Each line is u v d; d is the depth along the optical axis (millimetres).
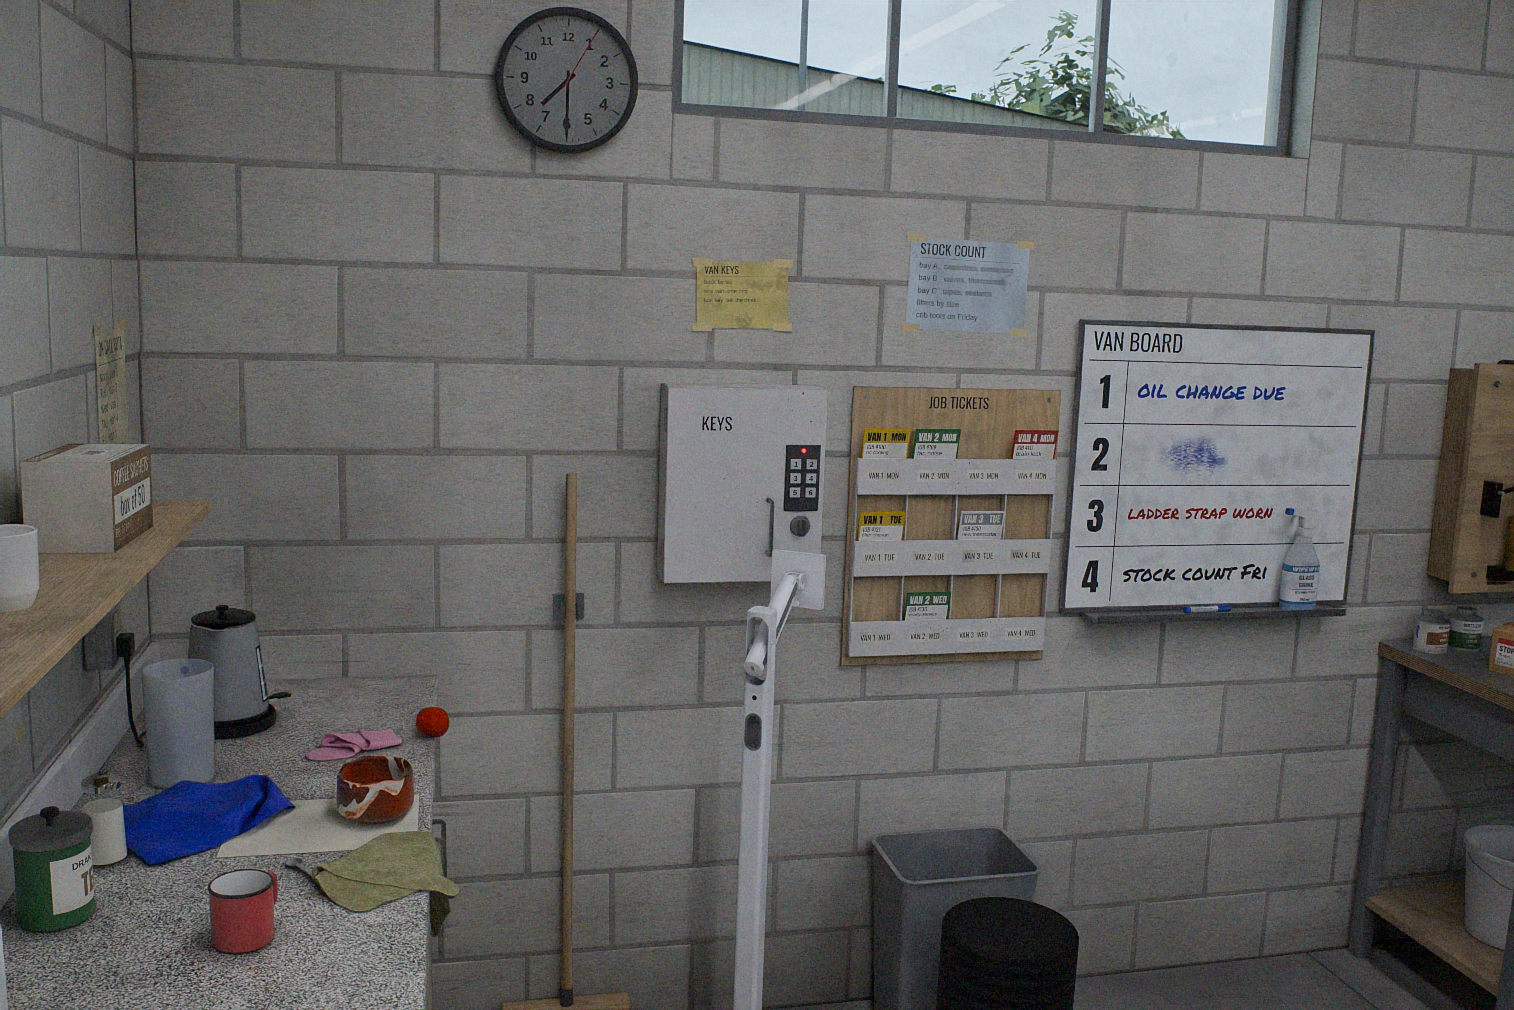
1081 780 3317
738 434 2859
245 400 2707
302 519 2772
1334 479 3332
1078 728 3291
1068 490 3166
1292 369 3252
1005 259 3042
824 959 3228
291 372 2719
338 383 2745
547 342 2833
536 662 2939
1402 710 3443
